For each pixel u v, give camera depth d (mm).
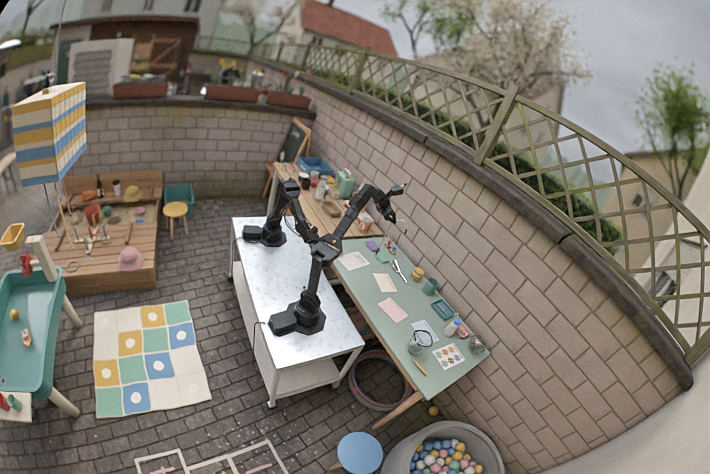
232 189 2877
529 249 1192
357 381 1727
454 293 1586
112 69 1345
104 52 1167
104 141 1585
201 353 1428
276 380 1084
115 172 1769
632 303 745
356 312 2176
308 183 2135
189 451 916
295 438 1250
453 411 1601
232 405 1258
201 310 1673
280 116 2627
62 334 896
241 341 1632
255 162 2828
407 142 1787
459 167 1482
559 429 986
